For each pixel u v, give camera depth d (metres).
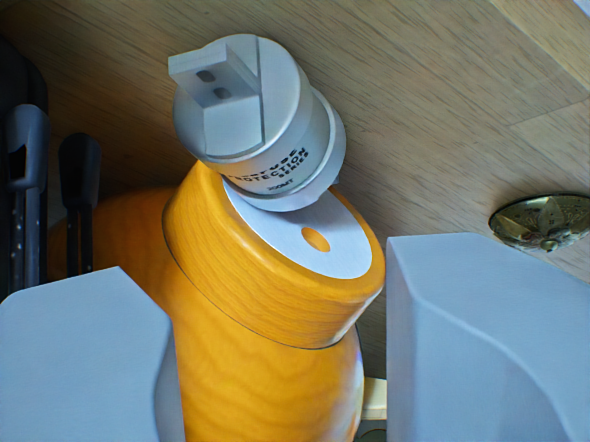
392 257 0.165
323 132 0.273
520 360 0.126
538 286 0.146
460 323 0.136
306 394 0.291
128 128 0.304
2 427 0.121
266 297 0.281
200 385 0.279
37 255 0.208
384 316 0.454
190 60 0.247
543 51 0.283
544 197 0.357
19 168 0.212
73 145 0.254
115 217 0.301
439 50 0.278
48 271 0.297
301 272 0.280
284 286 0.279
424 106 0.303
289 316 0.284
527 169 0.341
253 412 0.283
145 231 0.295
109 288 0.156
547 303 0.140
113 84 0.283
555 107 0.307
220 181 0.290
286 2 0.256
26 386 0.129
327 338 0.295
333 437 0.301
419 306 0.144
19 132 0.214
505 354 0.129
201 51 0.247
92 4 0.251
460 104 0.303
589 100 0.305
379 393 0.332
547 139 0.324
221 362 0.281
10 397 0.127
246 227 0.281
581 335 0.131
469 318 0.137
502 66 0.287
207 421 0.279
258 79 0.260
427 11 0.262
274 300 0.281
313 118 0.268
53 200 0.340
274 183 0.272
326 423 0.297
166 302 0.283
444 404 0.144
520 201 0.358
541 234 0.362
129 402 0.123
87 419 0.121
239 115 0.258
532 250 0.374
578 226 0.362
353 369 0.309
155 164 0.323
